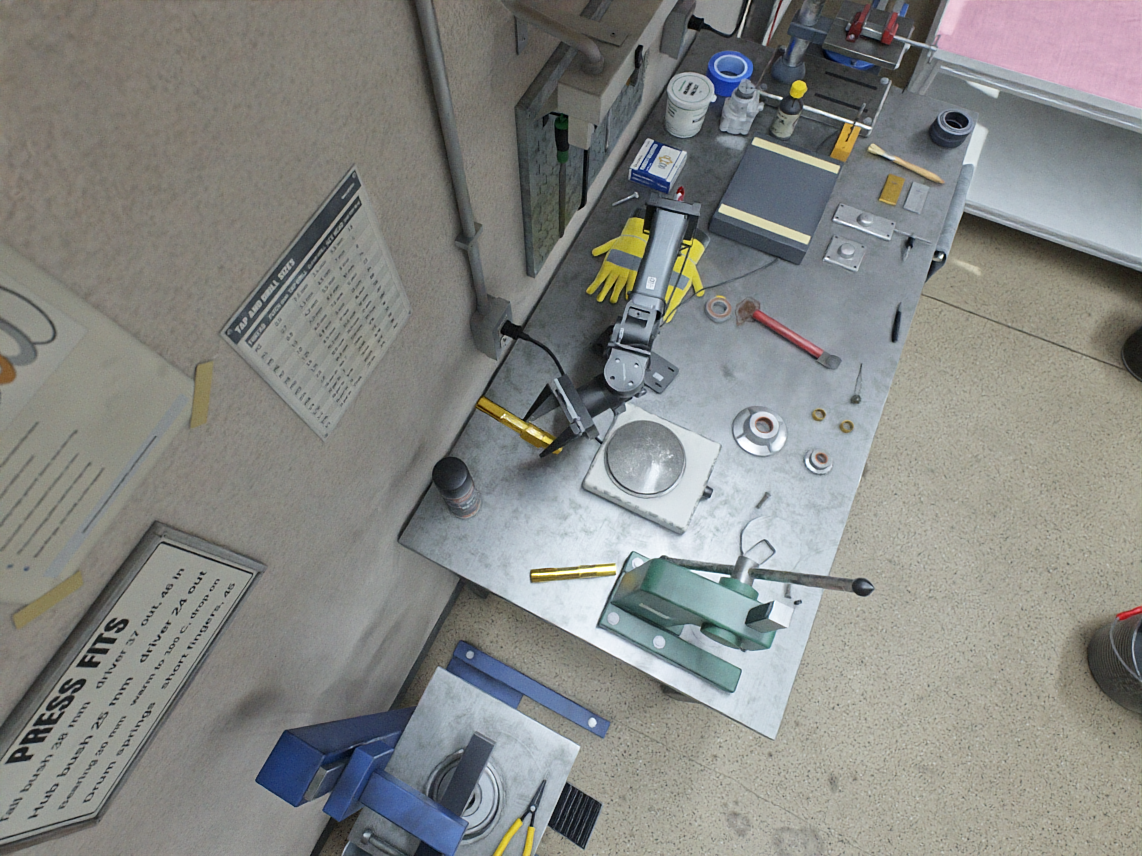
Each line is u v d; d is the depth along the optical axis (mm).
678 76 1610
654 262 1046
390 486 1136
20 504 468
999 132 2541
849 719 1938
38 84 366
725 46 1807
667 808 1854
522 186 1100
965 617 2048
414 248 852
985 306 2499
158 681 715
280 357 679
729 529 1269
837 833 1824
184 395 574
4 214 379
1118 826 1821
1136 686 1794
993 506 2188
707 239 1507
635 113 1601
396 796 941
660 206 1054
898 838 1817
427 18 639
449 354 1129
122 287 472
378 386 926
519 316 1421
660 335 1444
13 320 408
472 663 1983
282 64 521
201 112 471
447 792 977
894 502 2198
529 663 2013
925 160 1633
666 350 1429
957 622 2042
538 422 1365
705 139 1672
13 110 360
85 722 629
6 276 393
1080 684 1966
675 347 1431
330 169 630
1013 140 2524
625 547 1258
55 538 510
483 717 1287
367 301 794
